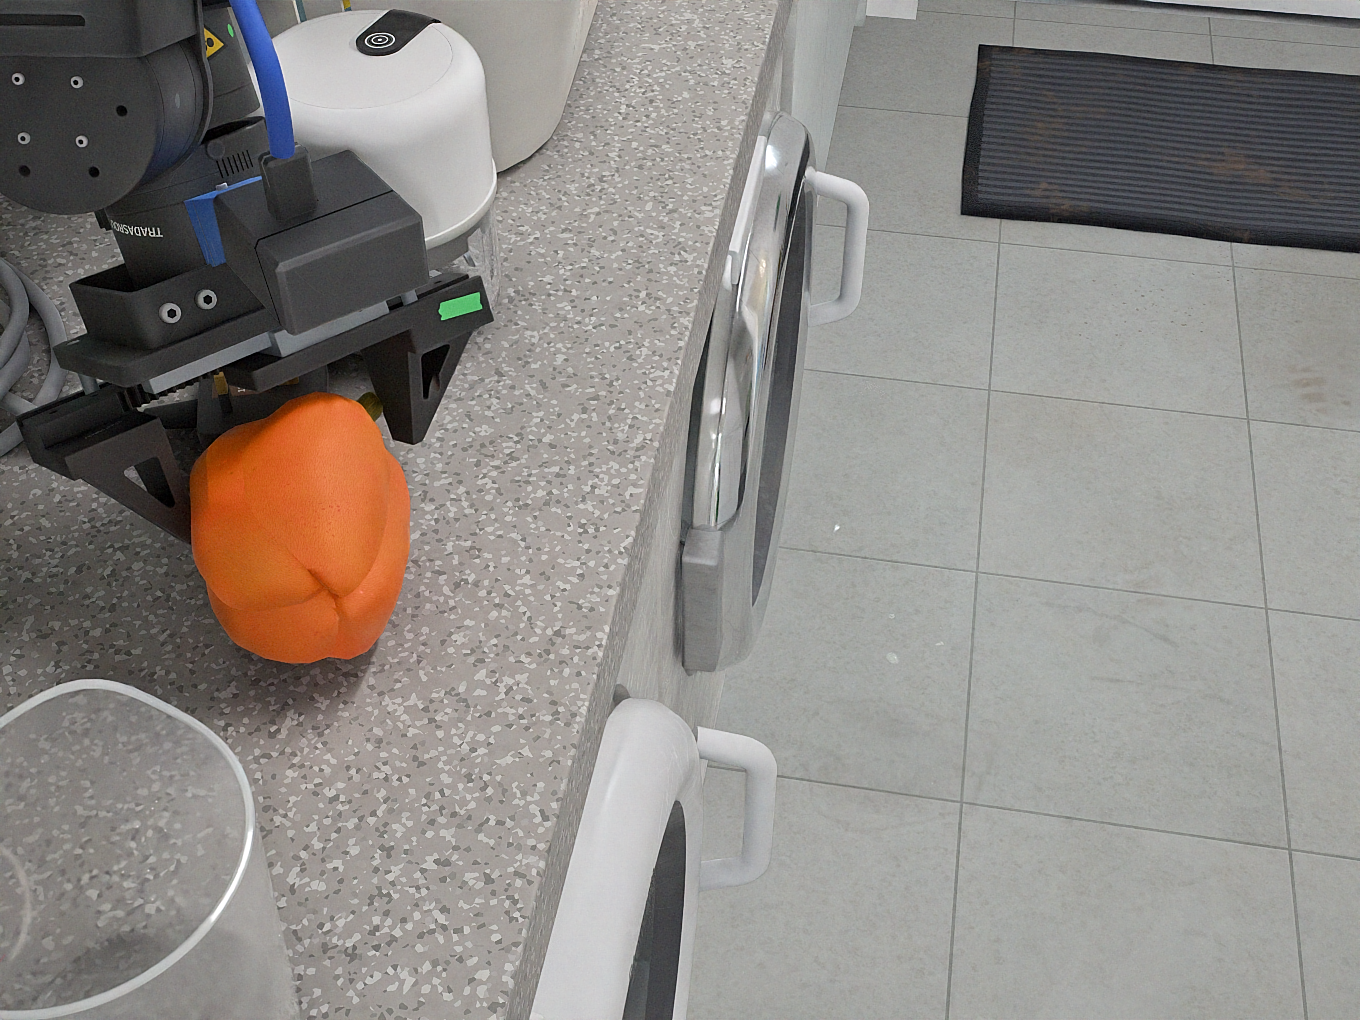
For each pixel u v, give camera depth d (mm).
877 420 1990
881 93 2509
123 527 607
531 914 494
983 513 1879
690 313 695
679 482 1117
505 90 723
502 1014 471
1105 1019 1443
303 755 535
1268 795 1608
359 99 594
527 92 735
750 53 843
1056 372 2052
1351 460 1939
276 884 501
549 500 617
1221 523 1867
